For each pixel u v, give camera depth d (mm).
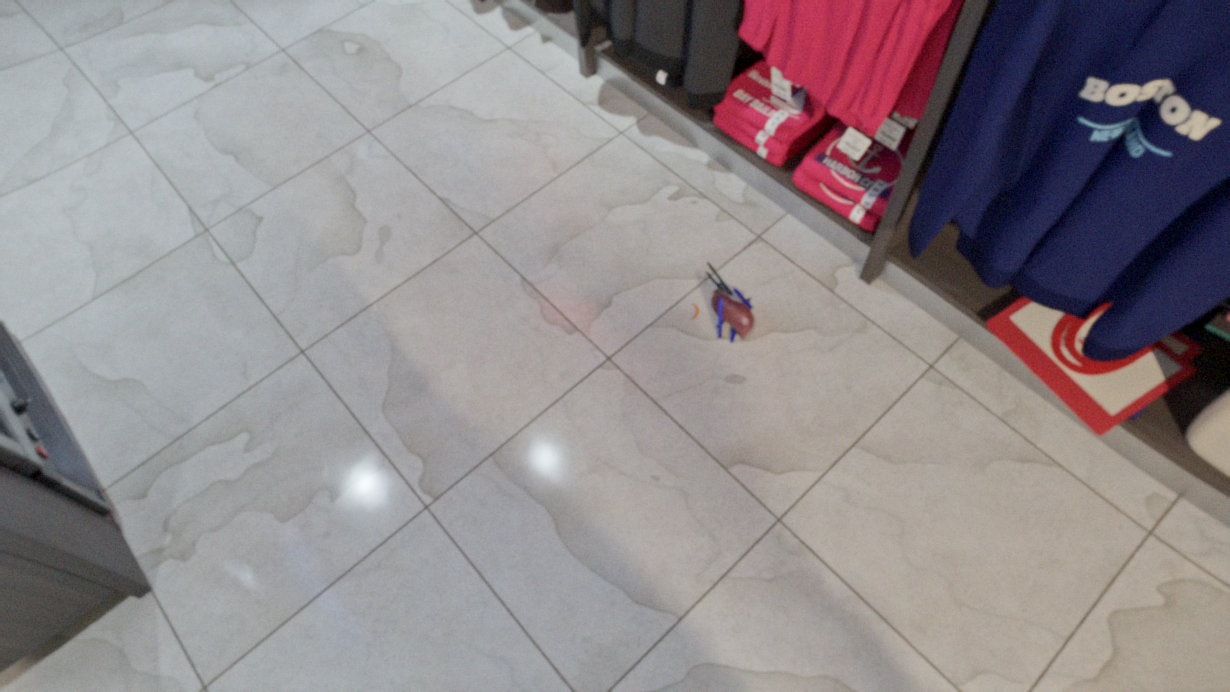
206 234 2411
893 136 1941
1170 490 1845
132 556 1850
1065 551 1779
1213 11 1152
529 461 1957
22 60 2901
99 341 2213
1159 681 1636
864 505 1860
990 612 1715
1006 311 1958
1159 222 1421
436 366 2119
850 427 1969
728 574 1787
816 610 1736
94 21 3024
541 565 1817
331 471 1968
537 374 2091
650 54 2239
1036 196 1501
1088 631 1686
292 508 1919
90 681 1726
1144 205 1394
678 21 2116
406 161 2540
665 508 1877
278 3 3040
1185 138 1266
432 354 2140
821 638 1704
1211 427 1706
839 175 2098
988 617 1710
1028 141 1488
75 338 2223
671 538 1837
